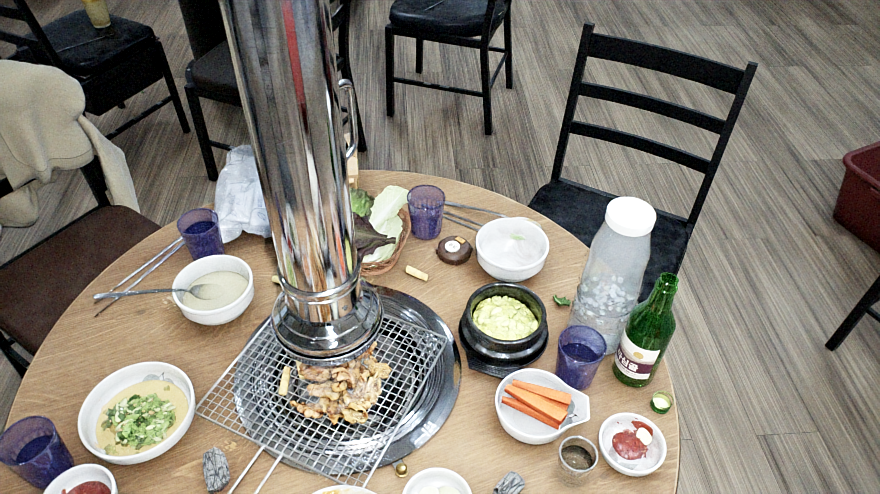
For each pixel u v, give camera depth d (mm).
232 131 2699
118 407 919
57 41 2292
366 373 937
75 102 1523
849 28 3474
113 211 1645
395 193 1202
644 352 909
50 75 1472
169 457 884
